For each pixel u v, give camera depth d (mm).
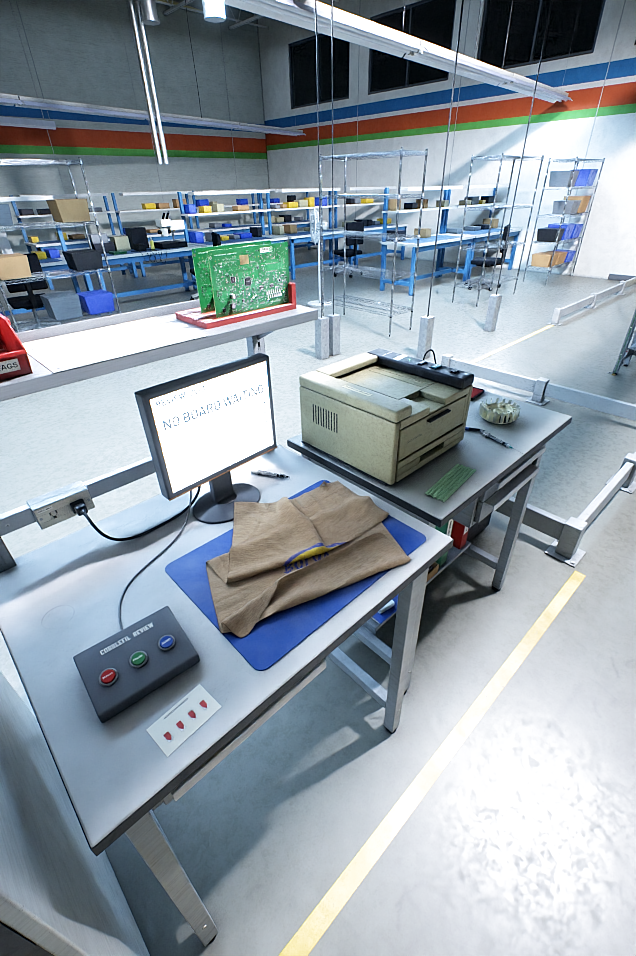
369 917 1152
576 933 1121
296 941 1118
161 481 974
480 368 4072
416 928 1134
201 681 748
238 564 966
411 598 1140
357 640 1853
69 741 671
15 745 858
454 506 1139
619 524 2444
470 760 1461
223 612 863
